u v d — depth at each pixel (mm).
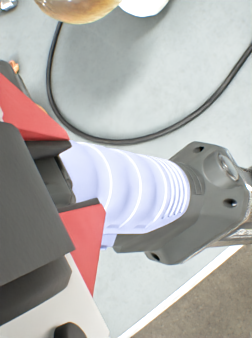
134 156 231
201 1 635
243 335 1394
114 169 209
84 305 81
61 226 51
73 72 717
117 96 684
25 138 131
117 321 671
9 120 116
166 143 650
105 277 681
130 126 674
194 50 638
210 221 275
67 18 541
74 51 718
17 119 121
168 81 652
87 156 199
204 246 292
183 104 642
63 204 155
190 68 639
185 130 639
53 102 725
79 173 191
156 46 661
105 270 682
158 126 656
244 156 605
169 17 654
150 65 664
